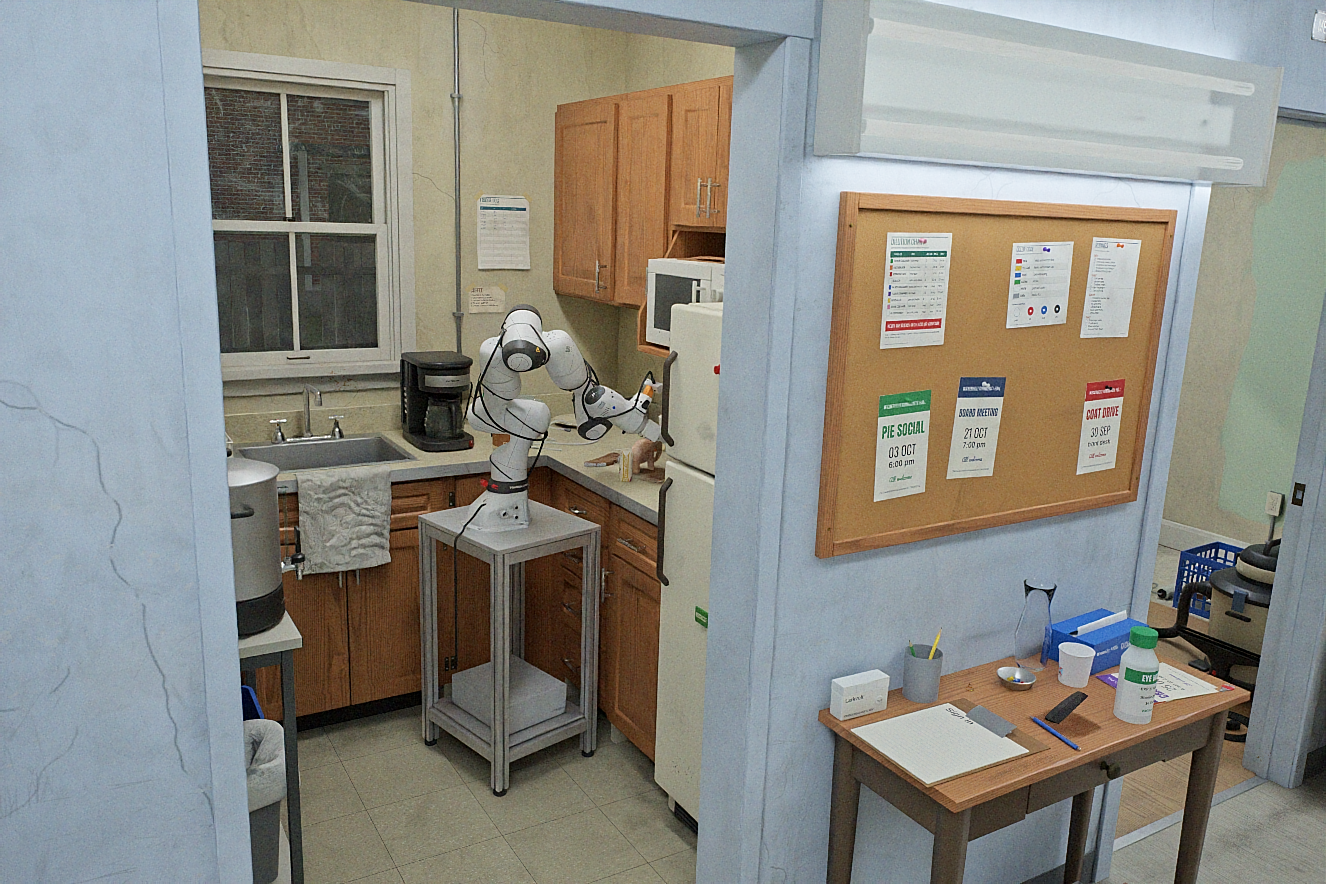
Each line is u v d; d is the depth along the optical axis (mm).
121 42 1224
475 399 2908
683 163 3156
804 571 1984
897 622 2154
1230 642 3864
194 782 1453
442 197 3773
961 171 1982
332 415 3708
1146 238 2301
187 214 1289
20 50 1175
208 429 1354
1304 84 2500
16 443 1254
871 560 2075
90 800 1385
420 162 3705
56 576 1307
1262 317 5217
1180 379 2484
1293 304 5082
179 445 1351
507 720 3031
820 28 1743
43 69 1190
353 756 3266
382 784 3114
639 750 3366
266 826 2370
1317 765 3354
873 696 2065
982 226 2023
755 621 1931
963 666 2299
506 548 2911
